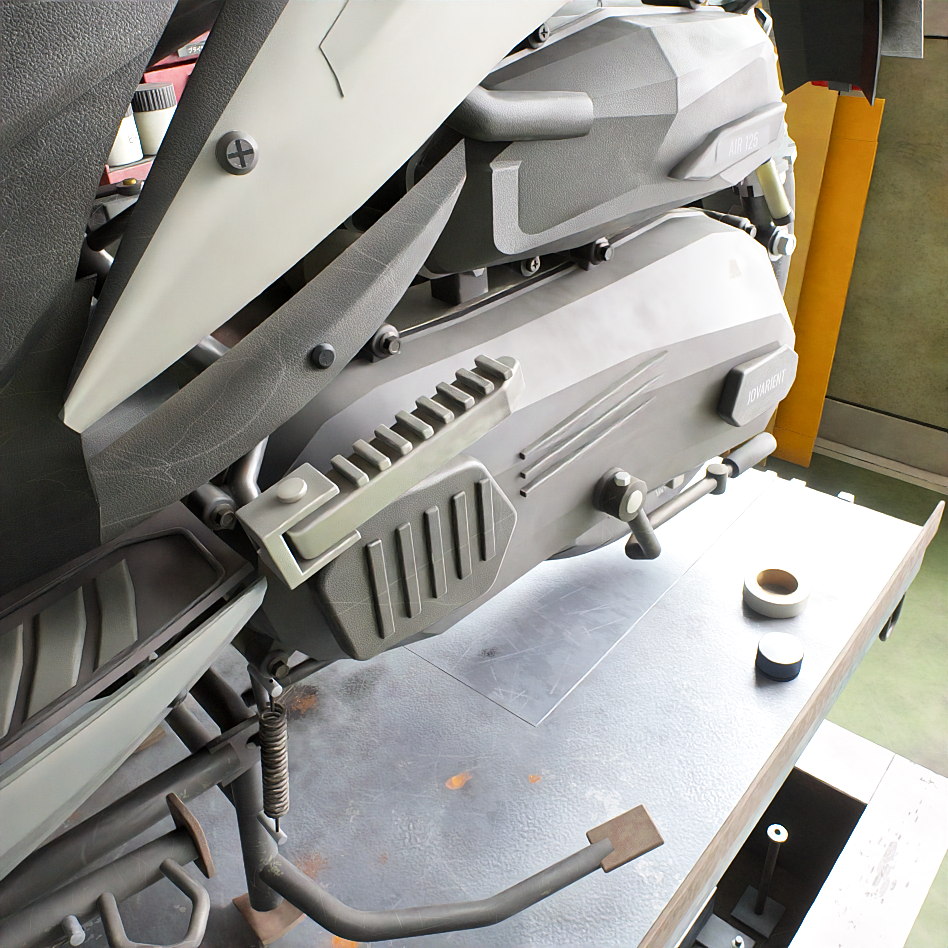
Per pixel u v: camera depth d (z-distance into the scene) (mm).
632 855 563
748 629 782
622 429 508
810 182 1556
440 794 656
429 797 655
